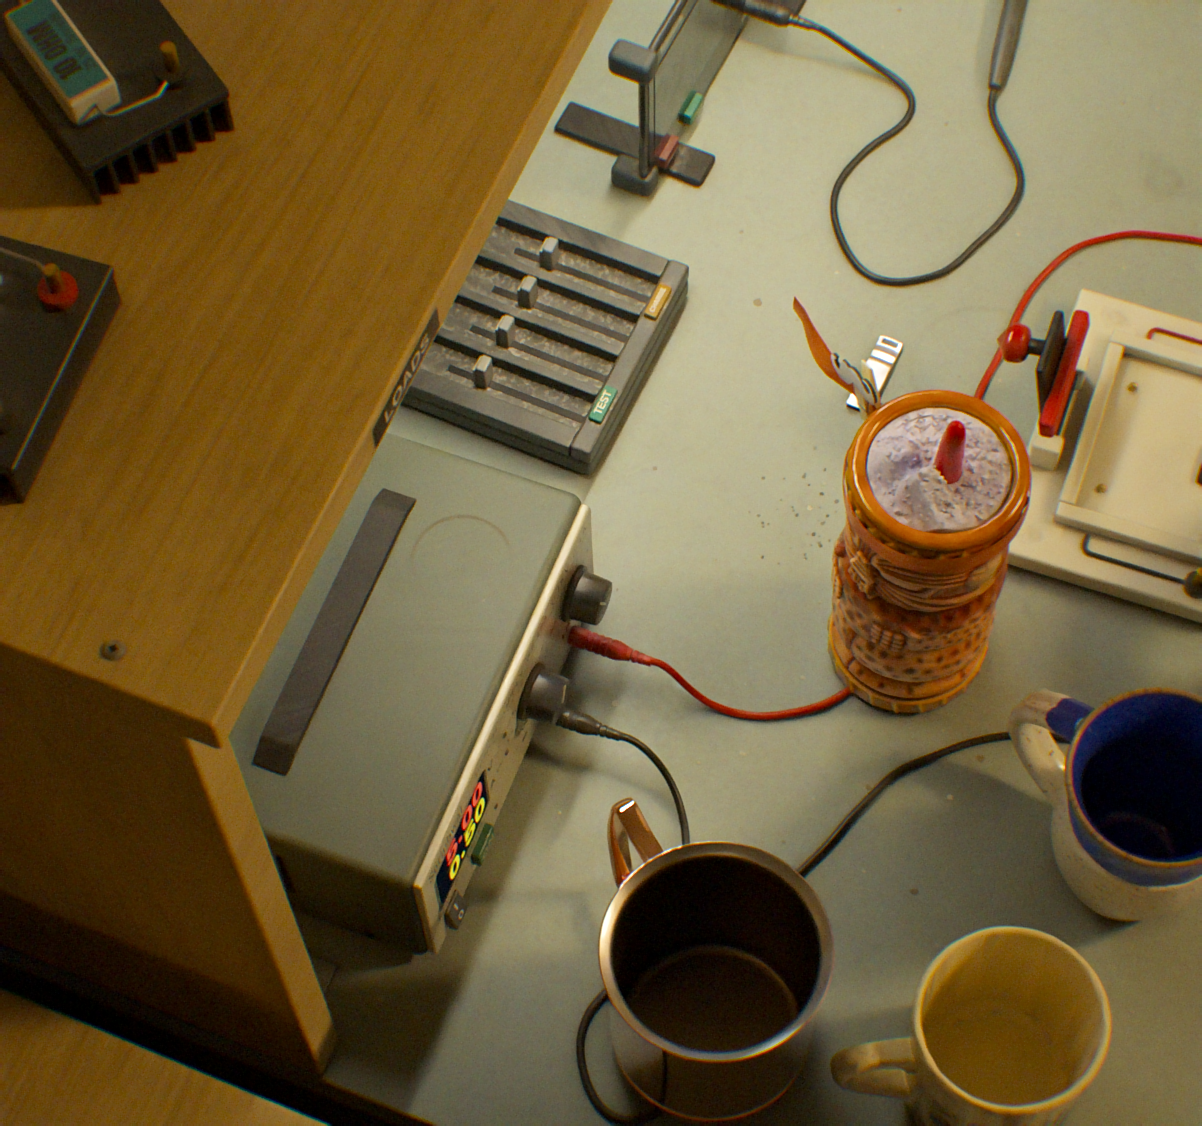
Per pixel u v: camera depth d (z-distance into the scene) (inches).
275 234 36.56
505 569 48.27
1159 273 55.49
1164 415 53.32
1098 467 52.83
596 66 57.92
